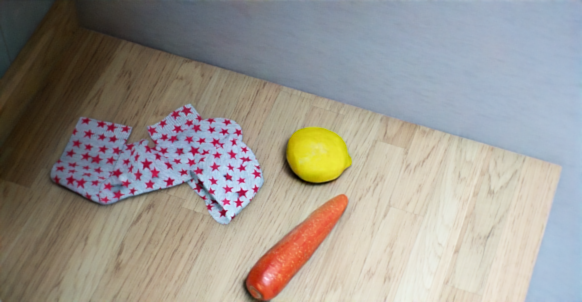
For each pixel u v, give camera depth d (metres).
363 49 1.270
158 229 1.234
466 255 1.213
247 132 1.314
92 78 1.364
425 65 1.253
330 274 1.199
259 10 1.283
